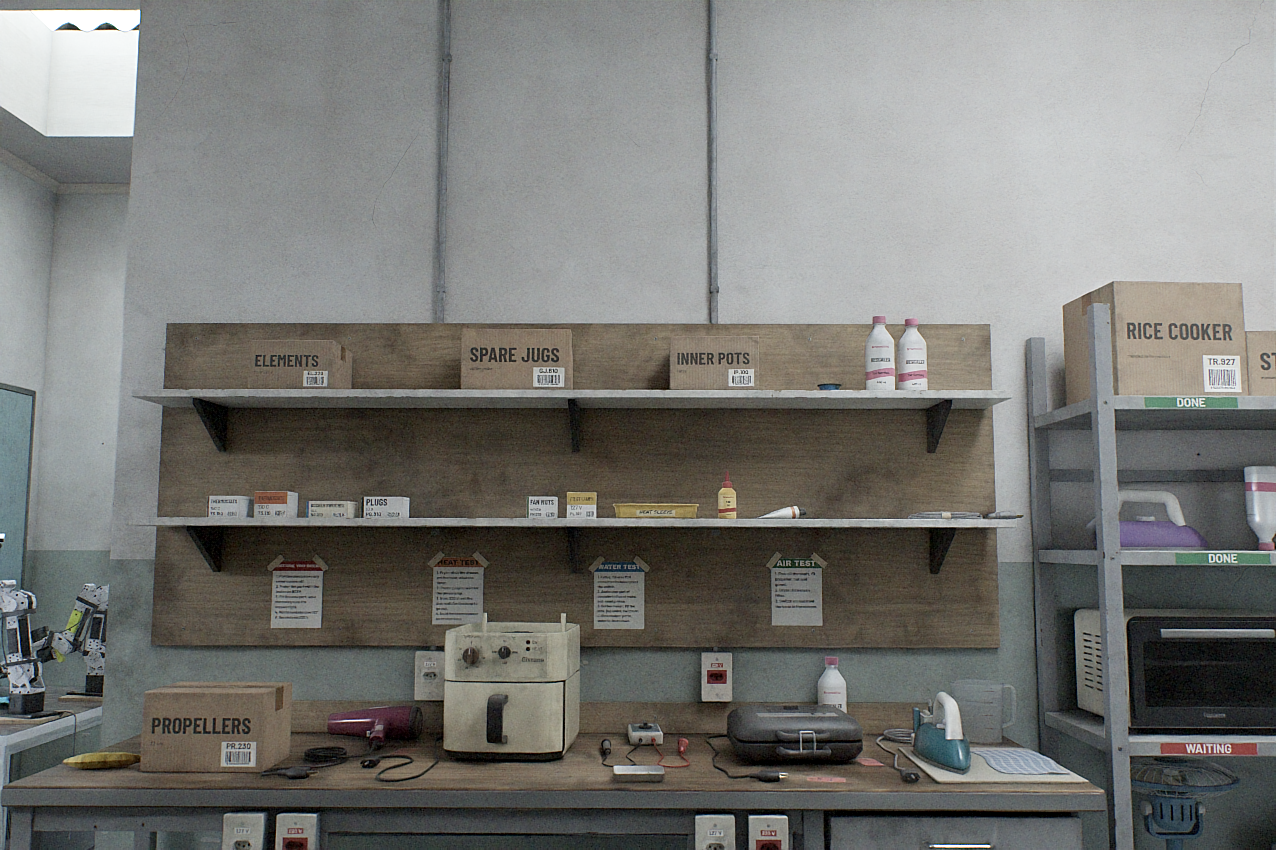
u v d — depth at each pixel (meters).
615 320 2.816
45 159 5.369
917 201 2.844
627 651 2.727
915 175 2.852
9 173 5.338
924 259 2.828
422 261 2.837
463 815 2.110
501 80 2.887
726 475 2.618
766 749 2.291
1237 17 2.892
